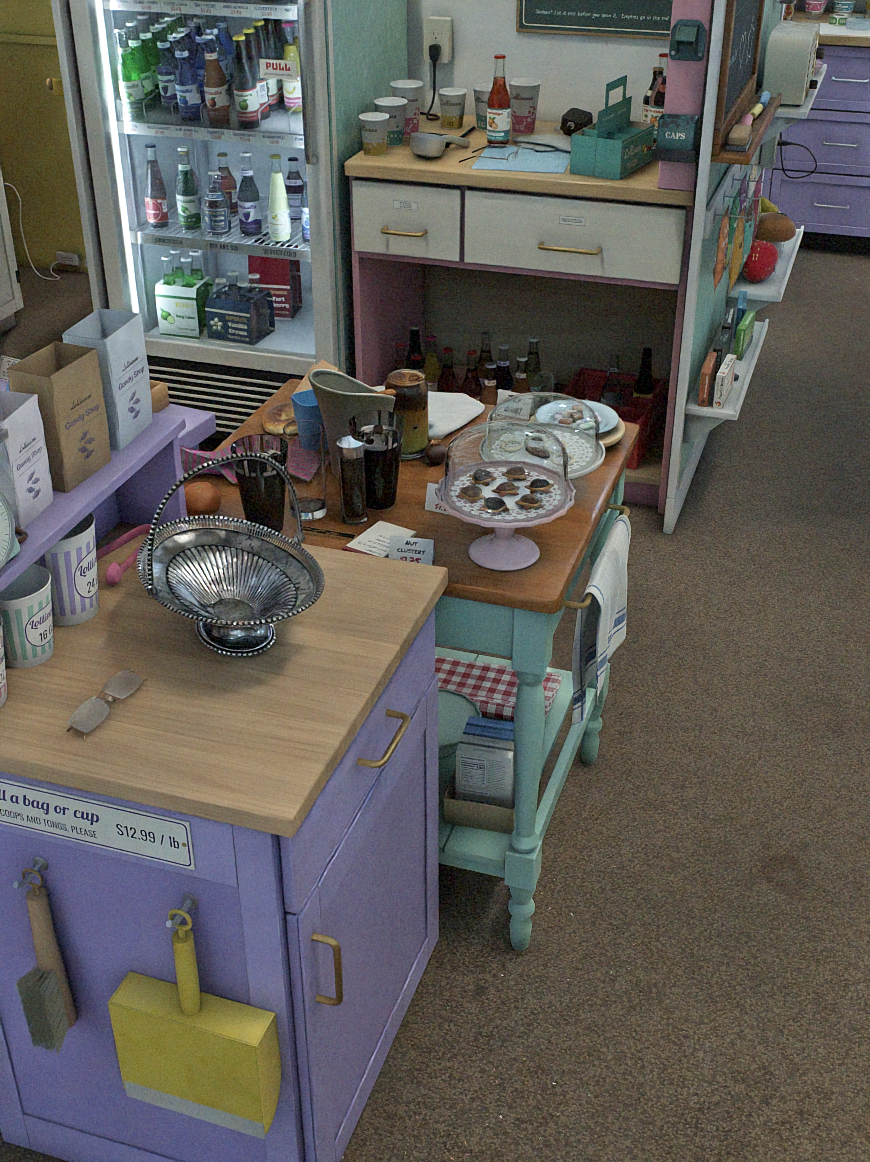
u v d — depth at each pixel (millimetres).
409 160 3572
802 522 3768
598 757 2903
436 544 2151
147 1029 1754
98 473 1868
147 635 1863
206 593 1871
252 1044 1697
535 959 2423
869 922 2496
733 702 3067
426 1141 2110
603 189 3384
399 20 3853
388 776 1919
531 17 3833
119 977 1813
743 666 3185
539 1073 2216
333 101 3496
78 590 1859
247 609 1851
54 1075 1980
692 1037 2277
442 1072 2219
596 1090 2188
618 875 2601
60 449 1786
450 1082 2202
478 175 3466
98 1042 1903
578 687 2326
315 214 3591
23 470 1715
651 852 2655
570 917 2509
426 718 2067
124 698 1741
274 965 1693
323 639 1853
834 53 5307
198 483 2218
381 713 1855
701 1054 2247
